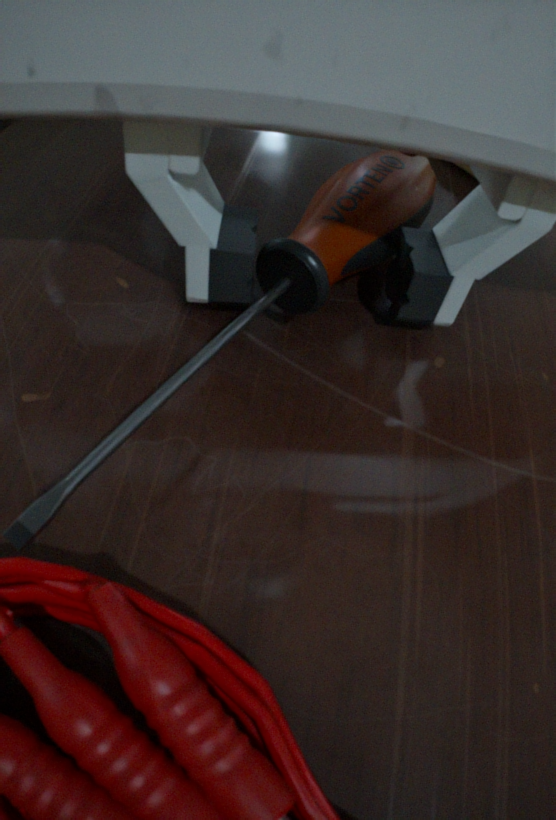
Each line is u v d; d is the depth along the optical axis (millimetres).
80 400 98
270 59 63
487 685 77
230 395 105
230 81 65
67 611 71
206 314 118
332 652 78
